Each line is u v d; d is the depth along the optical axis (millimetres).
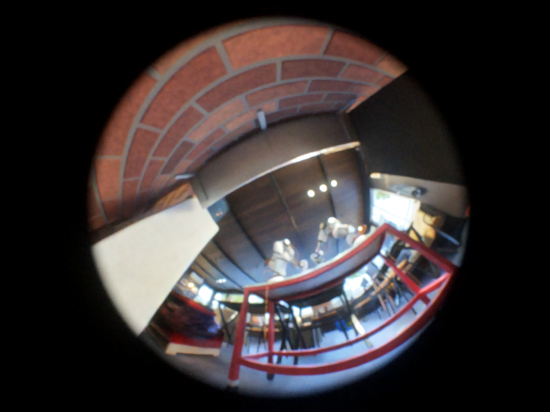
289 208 2473
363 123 288
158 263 154
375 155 342
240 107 178
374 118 204
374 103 145
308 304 844
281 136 411
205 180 468
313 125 385
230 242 2809
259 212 2486
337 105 258
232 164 451
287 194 2354
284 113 299
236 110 184
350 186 2302
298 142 423
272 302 600
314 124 382
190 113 100
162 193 293
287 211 2386
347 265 493
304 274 477
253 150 433
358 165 2059
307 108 283
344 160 2057
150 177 148
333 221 976
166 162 175
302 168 2153
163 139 98
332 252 3129
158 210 387
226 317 934
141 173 101
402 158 177
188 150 222
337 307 1796
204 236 504
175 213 338
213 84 66
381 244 431
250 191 2302
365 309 1162
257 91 136
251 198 2360
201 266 3443
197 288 3143
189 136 166
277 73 88
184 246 327
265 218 2546
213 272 3549
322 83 124
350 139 393
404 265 354
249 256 3020
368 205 2245
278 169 2153
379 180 1494
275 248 1033
